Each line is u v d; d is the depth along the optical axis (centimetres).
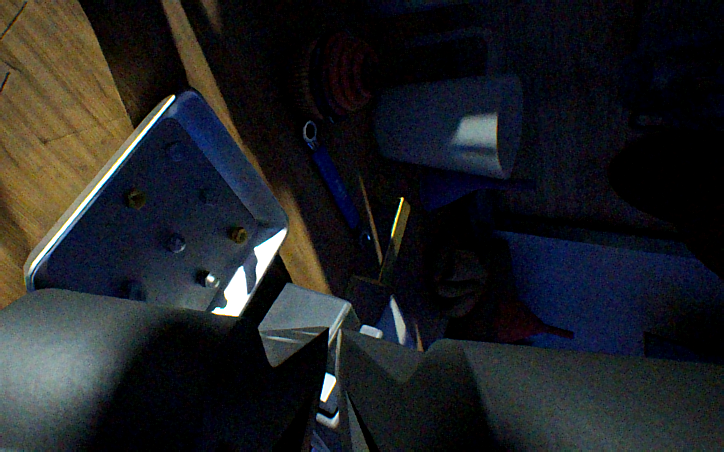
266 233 30.8
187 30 25.0
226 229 28.6
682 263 61.4
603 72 45.2
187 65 25.3
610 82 45.5
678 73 40.8
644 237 56.3
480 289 54.5
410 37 45.4
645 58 38.3
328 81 28.7
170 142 24.7
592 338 85.4
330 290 39.2
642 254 63.9
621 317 76.4
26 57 19.0
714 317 65.6
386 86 42.7
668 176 47.2
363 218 42.1
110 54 21.8
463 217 60.4
